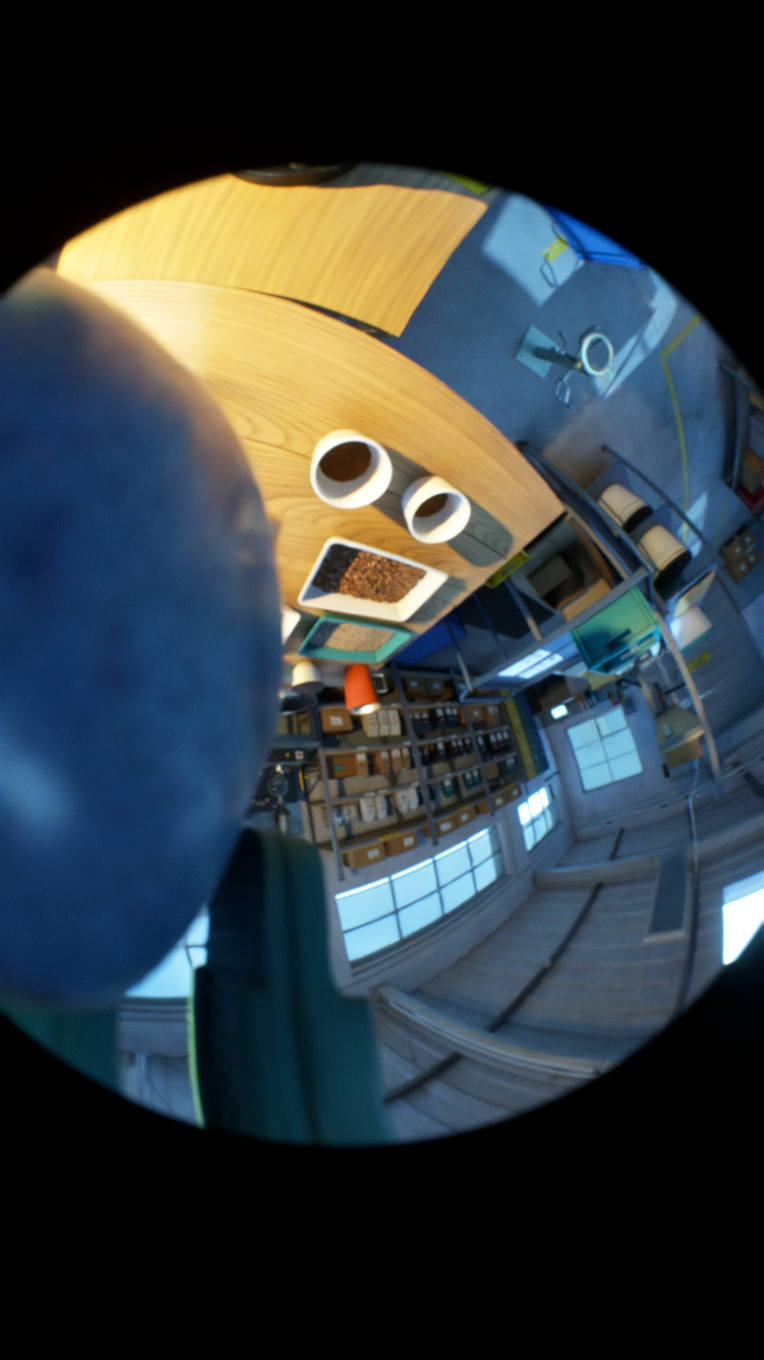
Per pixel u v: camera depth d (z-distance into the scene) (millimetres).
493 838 3037
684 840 1394
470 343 569
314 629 543
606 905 1479
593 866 2165
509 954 1553
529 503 360
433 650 2202
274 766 1845
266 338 146
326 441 225
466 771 2699
